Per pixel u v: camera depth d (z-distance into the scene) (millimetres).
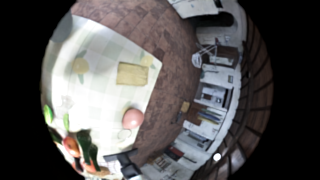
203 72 3242
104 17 448
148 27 937
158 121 1685
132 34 815
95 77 133
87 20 62
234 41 1282
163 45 1256
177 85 1898
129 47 176
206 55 2699
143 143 1499
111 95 172
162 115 1737
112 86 170
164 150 2811
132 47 182
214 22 1622
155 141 1875
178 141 3168
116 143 198
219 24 1462
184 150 2711
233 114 1830
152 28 992
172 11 1164
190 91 2756
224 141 1409
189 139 3197
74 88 94
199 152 2151
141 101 248
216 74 2946
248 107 713
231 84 2255
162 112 1705
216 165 586
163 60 1344
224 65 2501
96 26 91
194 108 2939
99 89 146
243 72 1551
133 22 750
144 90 247
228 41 1540
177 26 1416
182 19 1506
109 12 451
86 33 80
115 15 534
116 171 189
